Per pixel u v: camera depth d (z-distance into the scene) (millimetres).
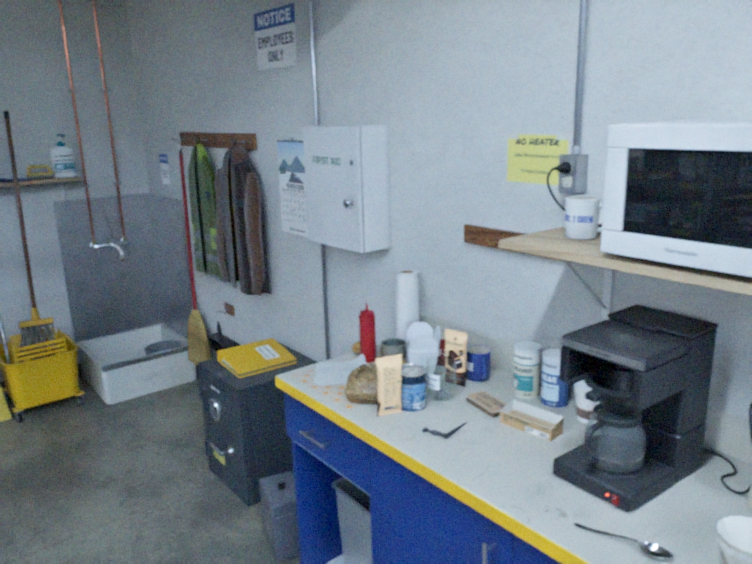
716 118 1443
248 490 2880
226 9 3133
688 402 1386
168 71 3831
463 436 1664
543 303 1924
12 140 3909
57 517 2864
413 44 2159
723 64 1411
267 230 3214
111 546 2660
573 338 1372
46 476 3197
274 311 3314
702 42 1437
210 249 3586
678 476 1427
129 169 4374
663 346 1307
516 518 1327
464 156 2069
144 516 2855
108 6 4103
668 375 1308
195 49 3486
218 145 3437
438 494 1553
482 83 1955
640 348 1300
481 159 2014
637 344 1322
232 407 2835
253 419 2826
